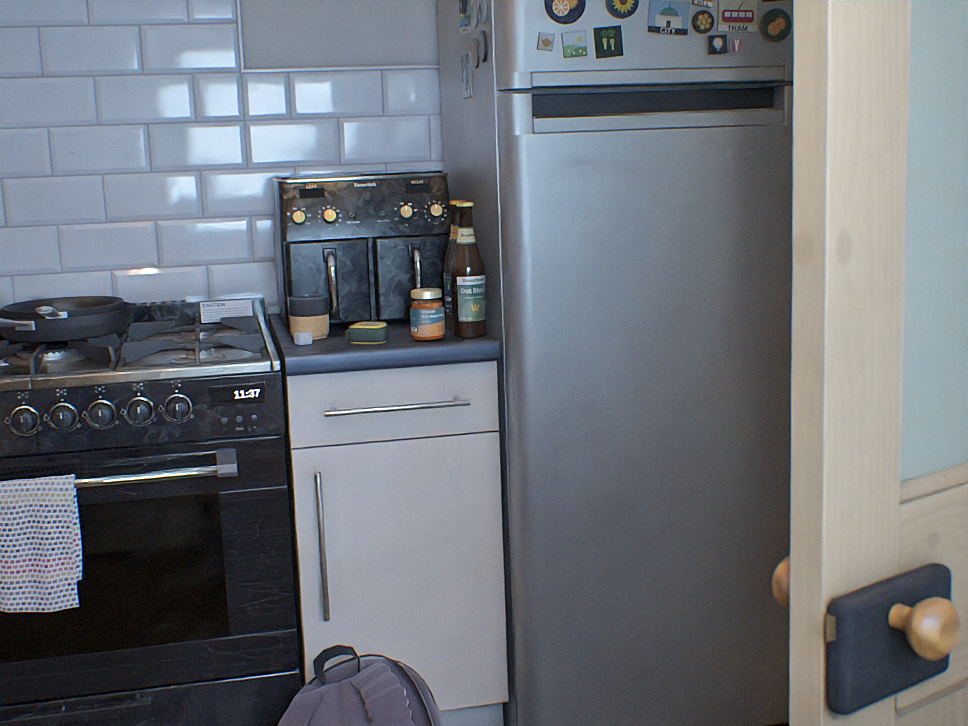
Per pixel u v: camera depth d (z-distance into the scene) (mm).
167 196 2862
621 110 2408
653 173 2393
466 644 2567
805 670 1125
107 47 2783
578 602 2505
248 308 2894
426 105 2956
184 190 2868
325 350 2413
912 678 1146
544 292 2385
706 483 2524
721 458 2522
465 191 2726
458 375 2470
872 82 1051
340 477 2452
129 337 2716
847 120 1039
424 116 2963
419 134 2964
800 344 1080
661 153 2390
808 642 1118
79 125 2800
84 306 2714
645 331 2442
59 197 2812
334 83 2902
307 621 2485
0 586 2265
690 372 2477
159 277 2888
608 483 2478
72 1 2752
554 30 2307
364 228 2650
